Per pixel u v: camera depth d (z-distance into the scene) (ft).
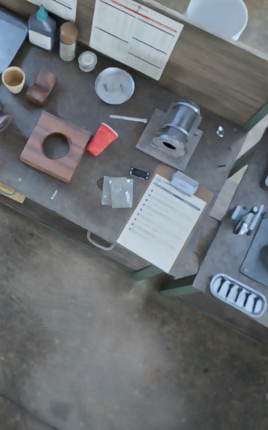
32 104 7.168
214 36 5.659
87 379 8.963
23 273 9.415
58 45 7.399
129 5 5.905
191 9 9.908
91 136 7.055
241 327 8.693
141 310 9.260
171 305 9.285
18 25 7.405
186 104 6.255
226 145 7.031
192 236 6.716
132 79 7.271
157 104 7.178
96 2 6.179
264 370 9.015
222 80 6.331
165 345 9.111
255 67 5.777
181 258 6.643
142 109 7.158
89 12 6.490
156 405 8.863
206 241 9.055
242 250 6.673
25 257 9.488
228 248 6.679
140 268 8.932
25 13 7.342
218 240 6.704
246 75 5.993
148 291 9.345
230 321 8.716
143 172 6.875
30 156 6.774
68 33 6.719
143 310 9.260
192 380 8.968
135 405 8.862
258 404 8.875
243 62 5.806
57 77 7.273
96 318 9.221
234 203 6.829
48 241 9.564
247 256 6.621
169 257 6.635
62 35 6.738
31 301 9.290
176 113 6.292
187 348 9.100
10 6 7.383
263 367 9.027
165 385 8.945
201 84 6.652
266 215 6.192
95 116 7.128
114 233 6.721
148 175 6.865
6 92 7.212
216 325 9.201
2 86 7.234
